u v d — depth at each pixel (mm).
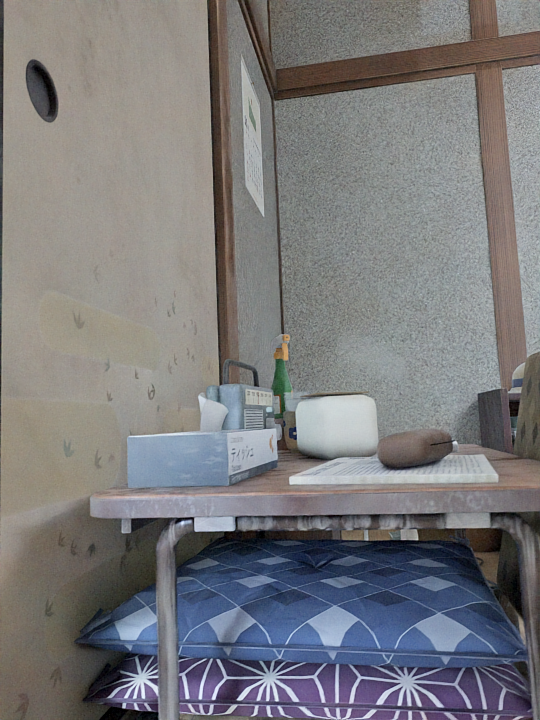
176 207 1180
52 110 733
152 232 1039
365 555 907
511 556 931
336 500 534
